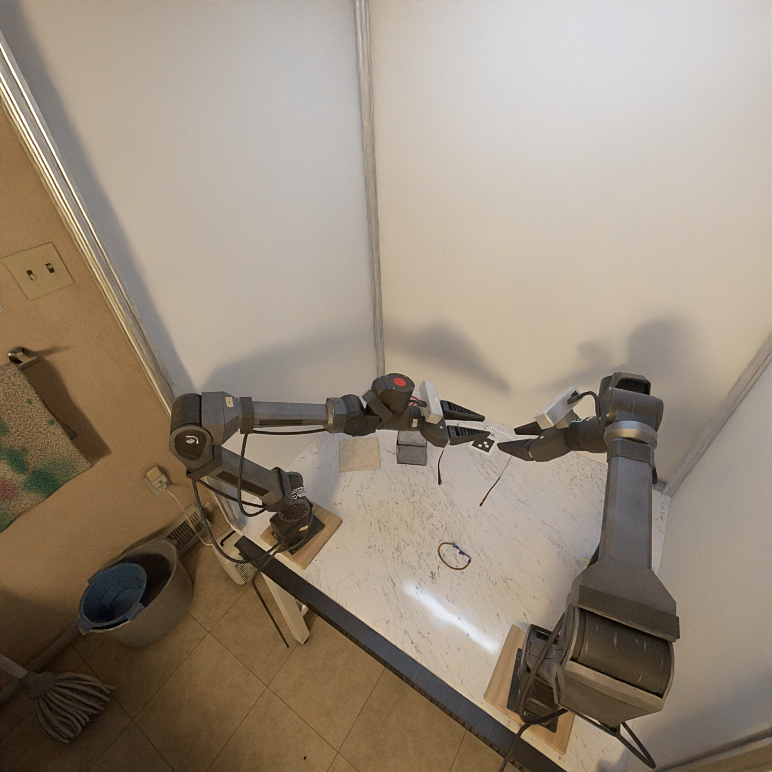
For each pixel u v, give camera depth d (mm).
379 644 767
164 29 523
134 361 1363
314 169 814
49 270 1079
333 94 789
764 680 400
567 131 702
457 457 1090
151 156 561
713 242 677
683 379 827
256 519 971
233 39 599
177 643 1494
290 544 889
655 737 572
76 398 1249
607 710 389
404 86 808
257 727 1304
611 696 373
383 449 1120
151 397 1460
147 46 515
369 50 801
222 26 580
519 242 855
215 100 607
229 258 720
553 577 845
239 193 693
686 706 524
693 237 688
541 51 661
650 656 359
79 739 1297
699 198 655
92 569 1497
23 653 1385
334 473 1065
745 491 604
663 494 983
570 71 655
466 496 999
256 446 955
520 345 994
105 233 546
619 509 435
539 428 738
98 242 526
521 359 1015
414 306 1111
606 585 392
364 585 847
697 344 776
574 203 758
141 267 600
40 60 439
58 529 1341
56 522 1328
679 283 737
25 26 422
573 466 1055
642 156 665
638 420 496
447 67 748
